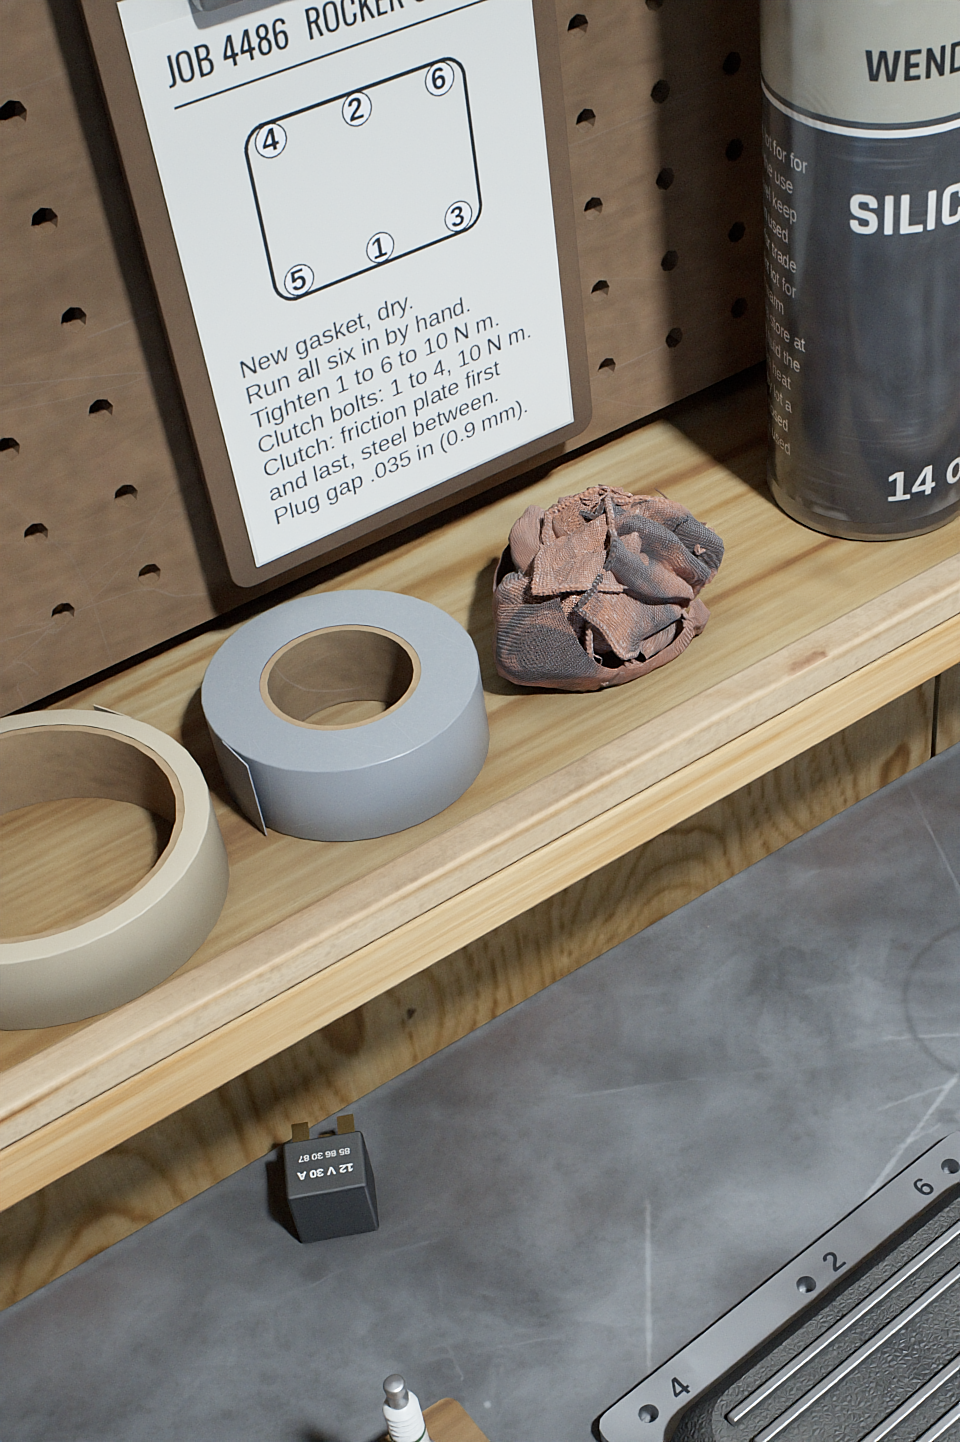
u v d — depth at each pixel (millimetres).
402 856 523
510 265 562
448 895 527
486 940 791
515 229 556
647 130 586
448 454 586
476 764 556
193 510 561
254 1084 753
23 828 547
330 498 568
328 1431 696
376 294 539
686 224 615
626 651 569
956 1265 705
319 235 518
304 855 540
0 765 540
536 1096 787
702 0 572
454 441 585
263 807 541
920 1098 785
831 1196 757
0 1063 496
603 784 542
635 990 821
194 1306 727
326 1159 733
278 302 522
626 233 602
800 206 553
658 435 660
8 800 548
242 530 556
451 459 588
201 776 525
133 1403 703
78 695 581
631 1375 709
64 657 562
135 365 525
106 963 496
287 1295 730
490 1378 708
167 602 574
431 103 517
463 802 553
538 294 574
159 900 498
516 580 569
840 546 623
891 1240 720
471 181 538
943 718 907
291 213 510
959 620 603
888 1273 703
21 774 544
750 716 565
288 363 534
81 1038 485
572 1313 725
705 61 585
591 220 591
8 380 505
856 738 873
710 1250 742
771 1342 692
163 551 563
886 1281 697
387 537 627
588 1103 785
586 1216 751
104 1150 500
